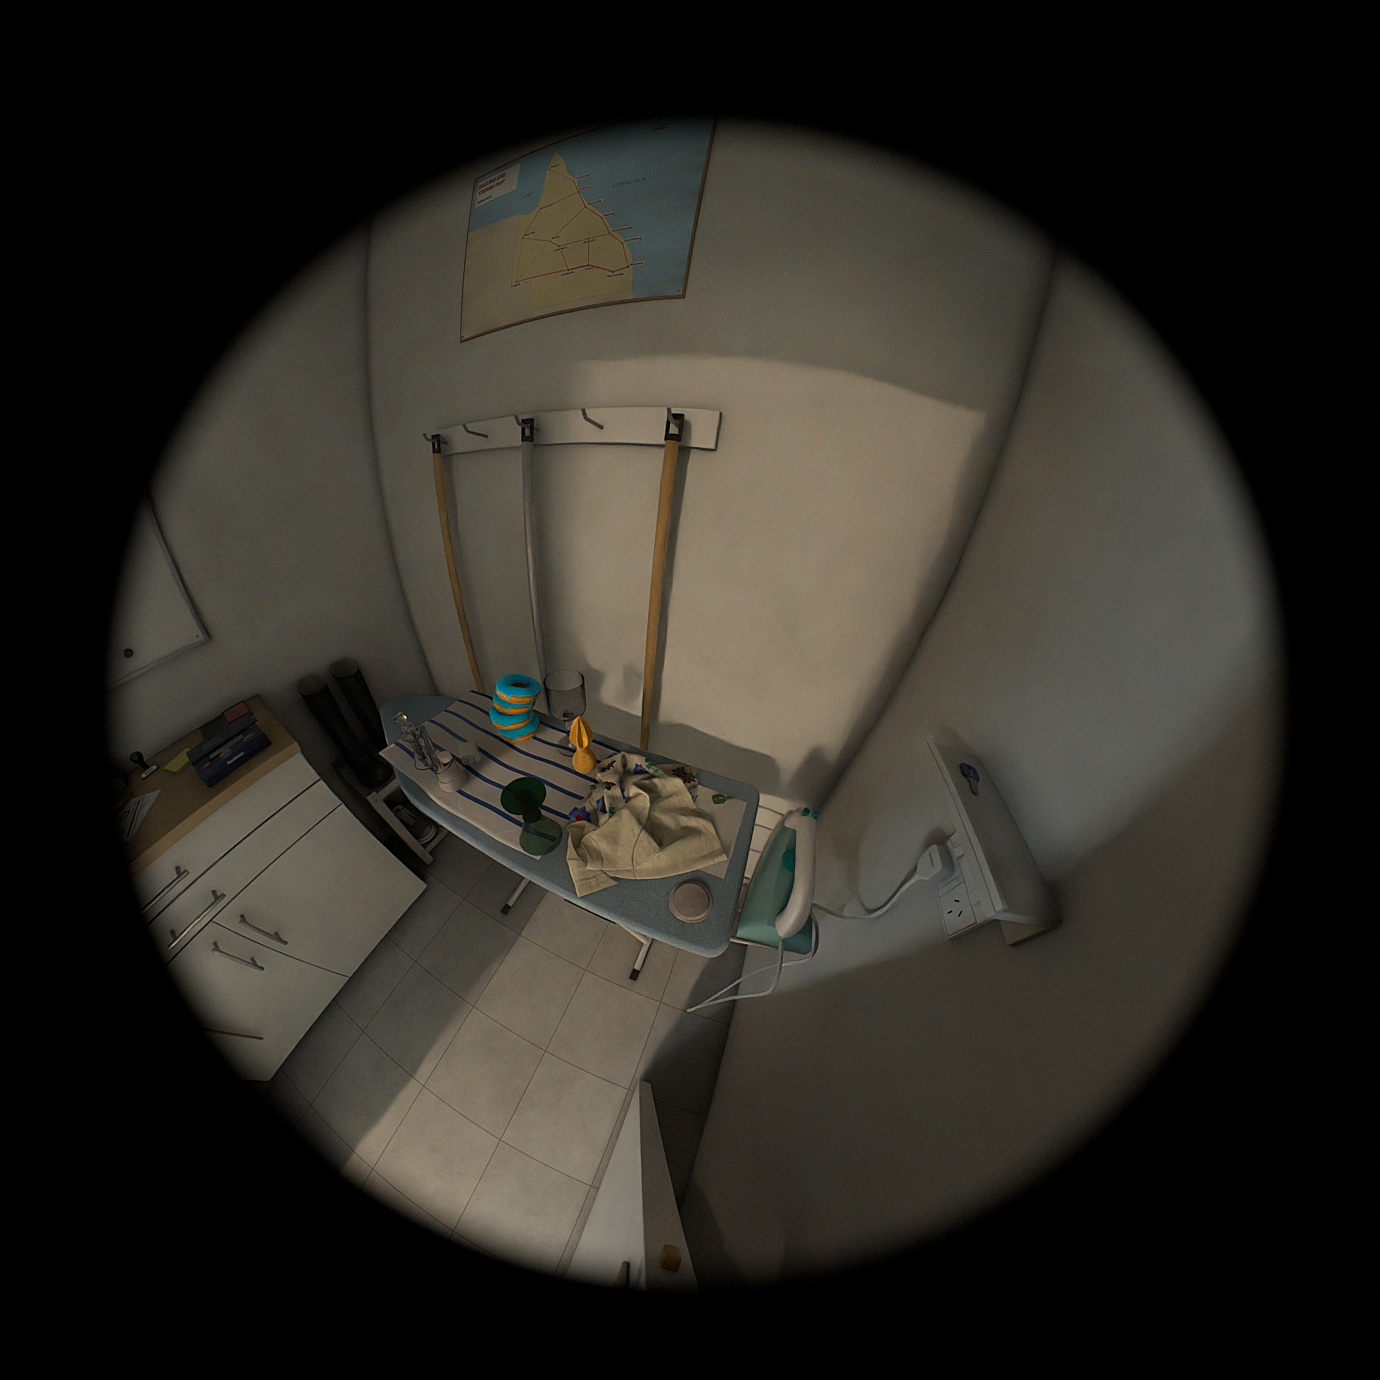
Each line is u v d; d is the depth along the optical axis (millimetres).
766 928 366
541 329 397
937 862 296
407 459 630
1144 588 134
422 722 627
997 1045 139
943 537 441
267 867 394
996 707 308
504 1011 720
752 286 301
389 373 481
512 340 415
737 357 378
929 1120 142
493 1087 528
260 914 360
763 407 418
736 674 727
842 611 575
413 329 405
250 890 346
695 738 878
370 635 860
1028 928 169
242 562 406
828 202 184
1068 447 202
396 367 470
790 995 547
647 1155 219
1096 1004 91
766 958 797
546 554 694
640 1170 182
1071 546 213
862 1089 234
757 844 1080
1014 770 256
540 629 763
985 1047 147
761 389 401
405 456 625
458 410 525
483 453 580
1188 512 89
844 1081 268
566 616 780
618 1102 575
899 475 414
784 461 460
